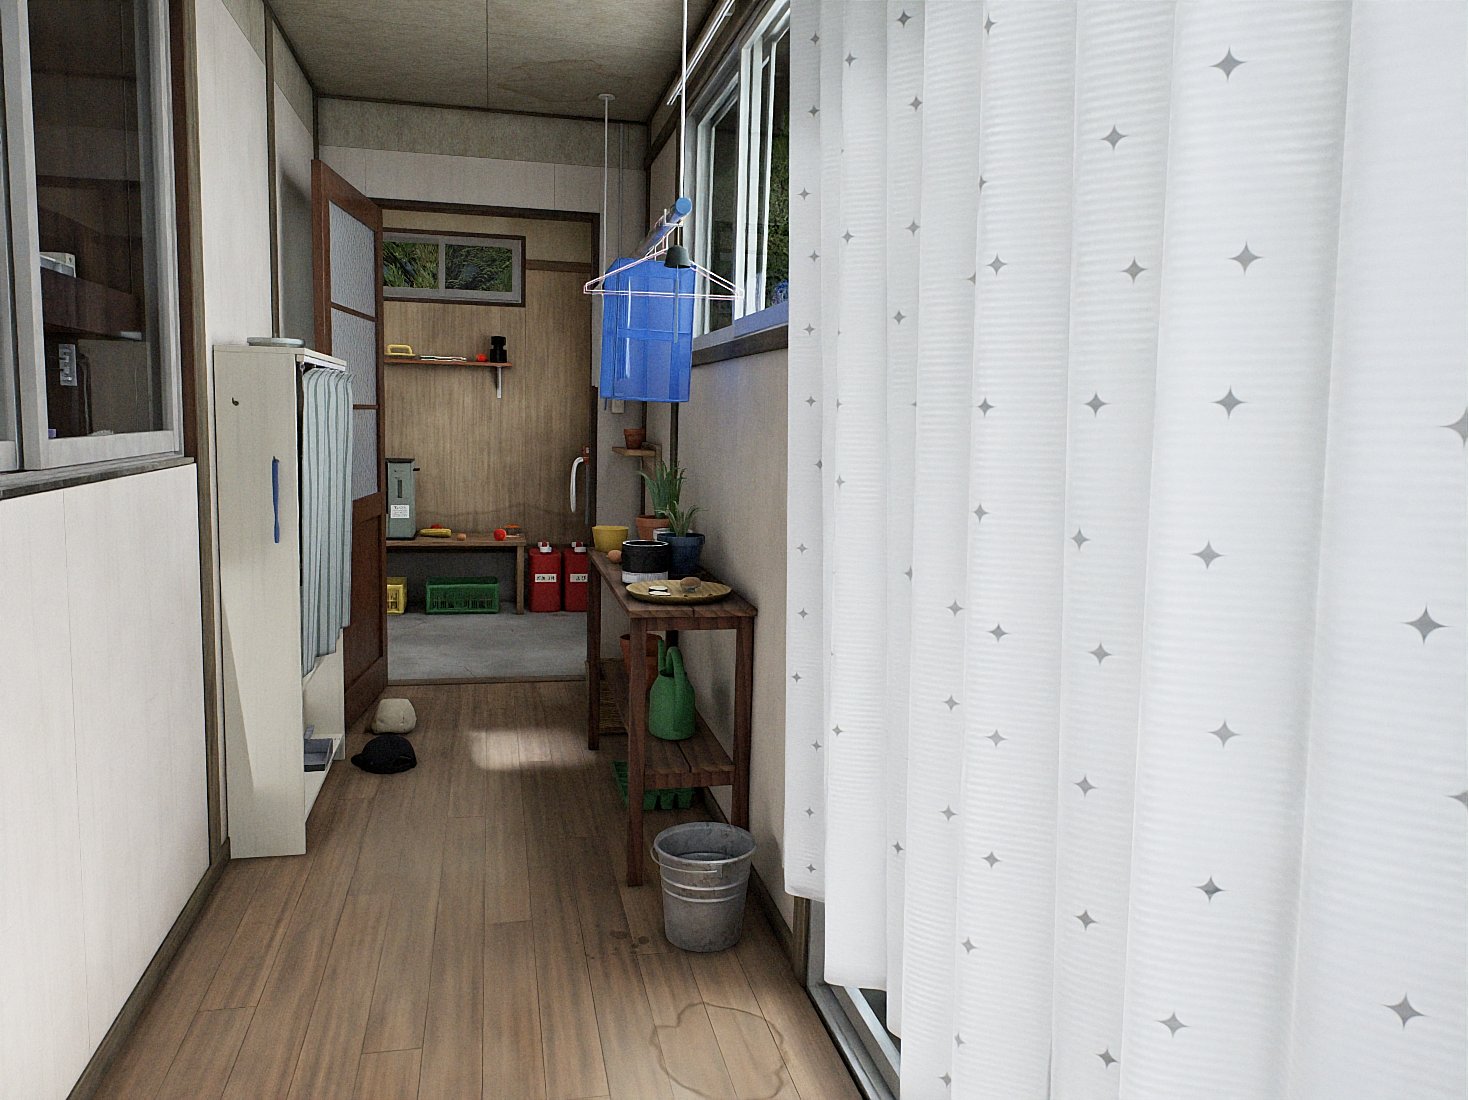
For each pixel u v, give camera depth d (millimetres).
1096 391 1084
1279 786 919
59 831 1784
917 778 1512
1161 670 943
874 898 1871
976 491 1295
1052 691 1283
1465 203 693
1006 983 1352
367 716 4295
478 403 6731
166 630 2372
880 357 1753
